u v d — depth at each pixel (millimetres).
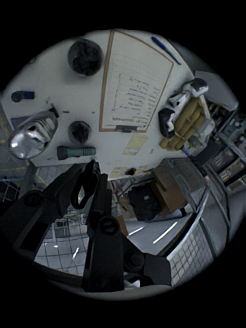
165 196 1300
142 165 635
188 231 242
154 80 161
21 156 66
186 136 458
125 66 121
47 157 274
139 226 3300
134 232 2646
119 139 344
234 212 435
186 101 241
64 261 1022
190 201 393
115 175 618
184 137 474
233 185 669
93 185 76
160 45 66
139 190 1343
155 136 397
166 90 196
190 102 234
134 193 1286
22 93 72
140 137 371
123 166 547
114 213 6478
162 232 1638
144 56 99
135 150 444
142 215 1091
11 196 859
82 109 194
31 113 131
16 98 62
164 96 216
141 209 1116
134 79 155
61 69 88
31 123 59
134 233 2540
